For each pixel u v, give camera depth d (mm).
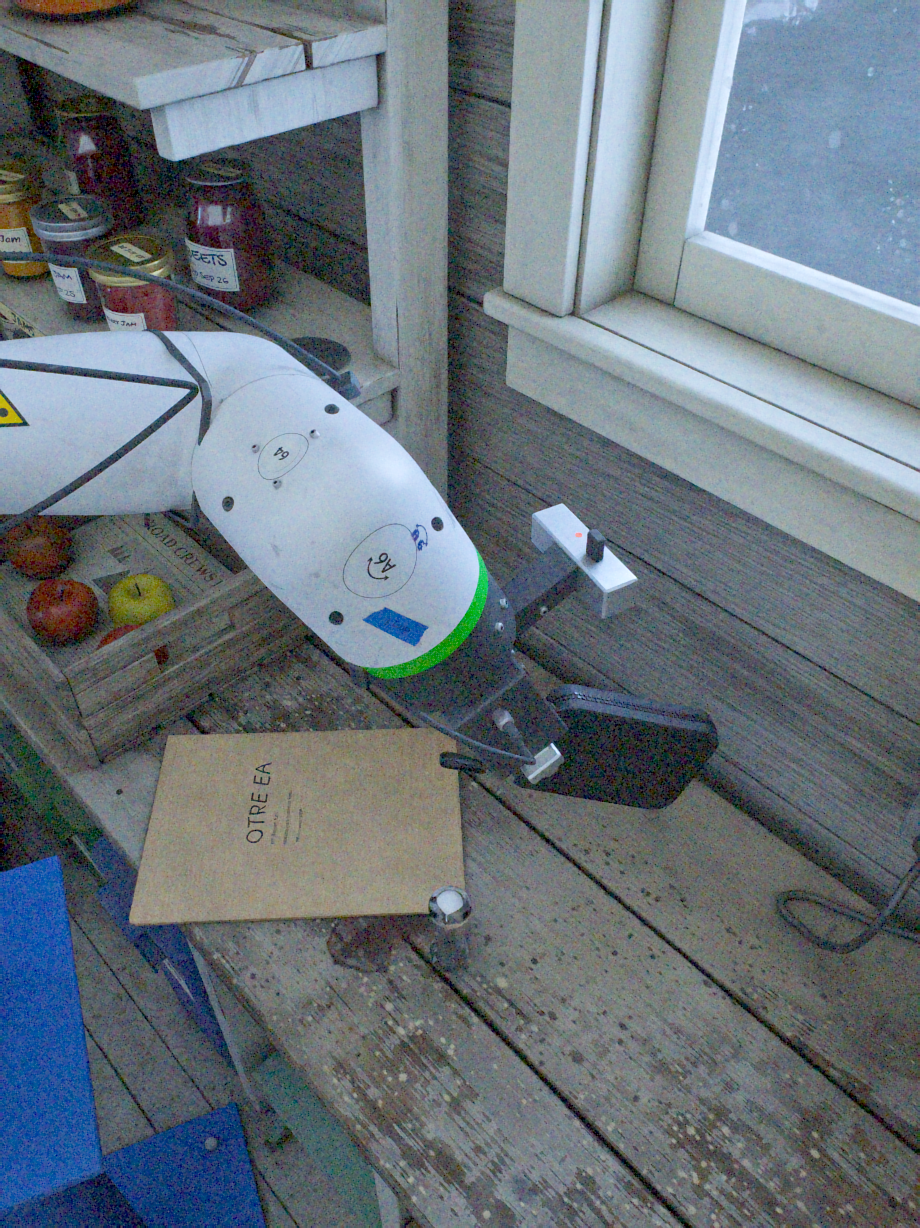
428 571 503
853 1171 708
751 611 844
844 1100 743
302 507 453
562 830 918
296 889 866
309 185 1012
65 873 1869
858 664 785
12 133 1342
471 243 878
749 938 840
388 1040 774
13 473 490
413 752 979
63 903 880
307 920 849
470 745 568
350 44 687
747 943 836
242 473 485
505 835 913
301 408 496
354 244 1013
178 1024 1659
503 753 577
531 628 1109
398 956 825
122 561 1181
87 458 504
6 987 822
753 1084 751
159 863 884
